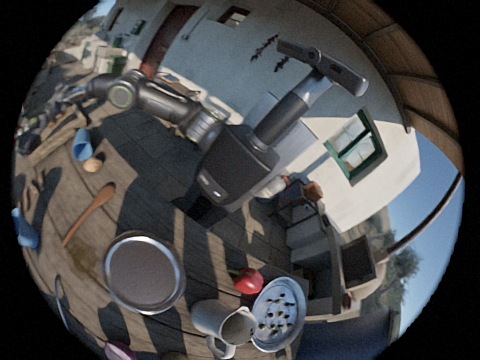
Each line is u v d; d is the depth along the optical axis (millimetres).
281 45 175
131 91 182
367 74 709
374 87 761
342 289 615
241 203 586
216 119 336
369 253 688
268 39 889
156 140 1421
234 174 324
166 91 232
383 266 564
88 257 121
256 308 269
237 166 311
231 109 1607
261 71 1220
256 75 1266
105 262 82
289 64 1072
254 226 1586
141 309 73
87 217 165
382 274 519
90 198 190
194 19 802
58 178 121
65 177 143
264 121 283
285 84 1241
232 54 1150
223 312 152
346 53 678
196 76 1416
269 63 1132
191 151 1707
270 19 704
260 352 145
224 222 1363
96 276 110
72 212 135
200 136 347
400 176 1146
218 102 1590
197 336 144
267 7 561
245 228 1482
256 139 307
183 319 166
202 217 769
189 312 185
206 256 315
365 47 429
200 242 332
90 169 206
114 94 166
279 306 304
